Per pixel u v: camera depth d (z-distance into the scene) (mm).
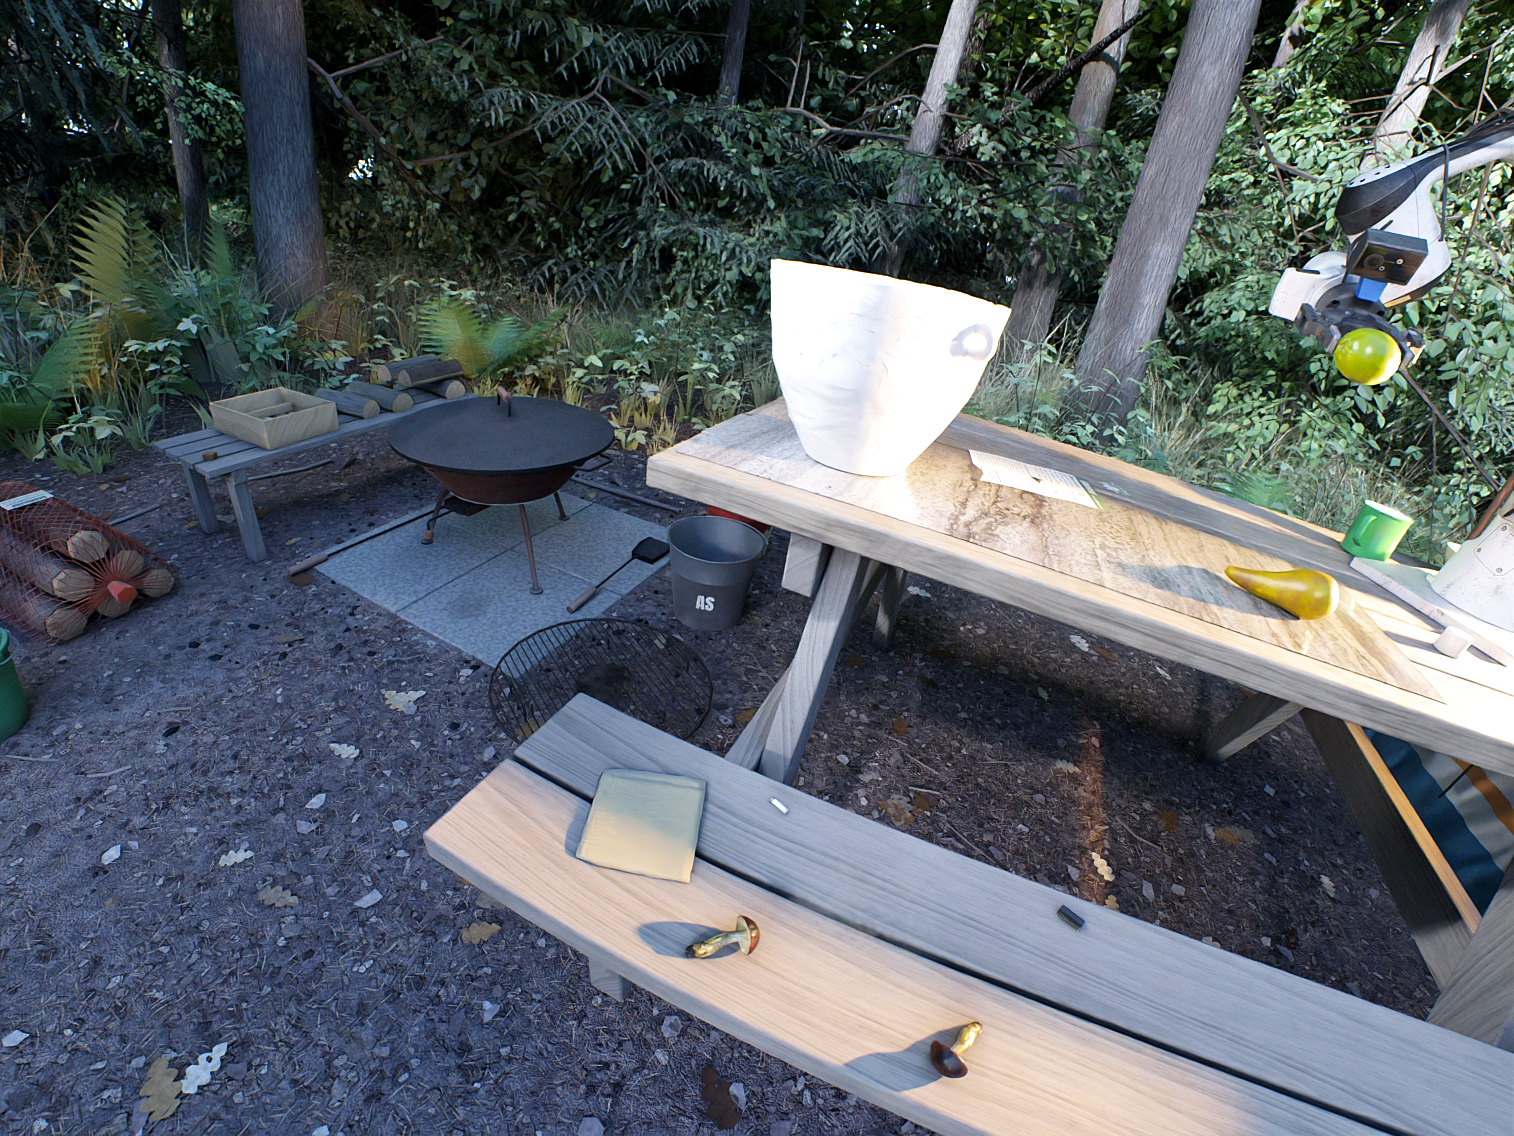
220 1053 647
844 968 516
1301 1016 500
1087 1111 422
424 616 1527
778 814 664
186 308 2686
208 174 5372
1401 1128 414
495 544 1894
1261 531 929
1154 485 1043
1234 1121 418
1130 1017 494
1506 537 691
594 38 3239
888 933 554
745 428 900
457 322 3369
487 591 1672
